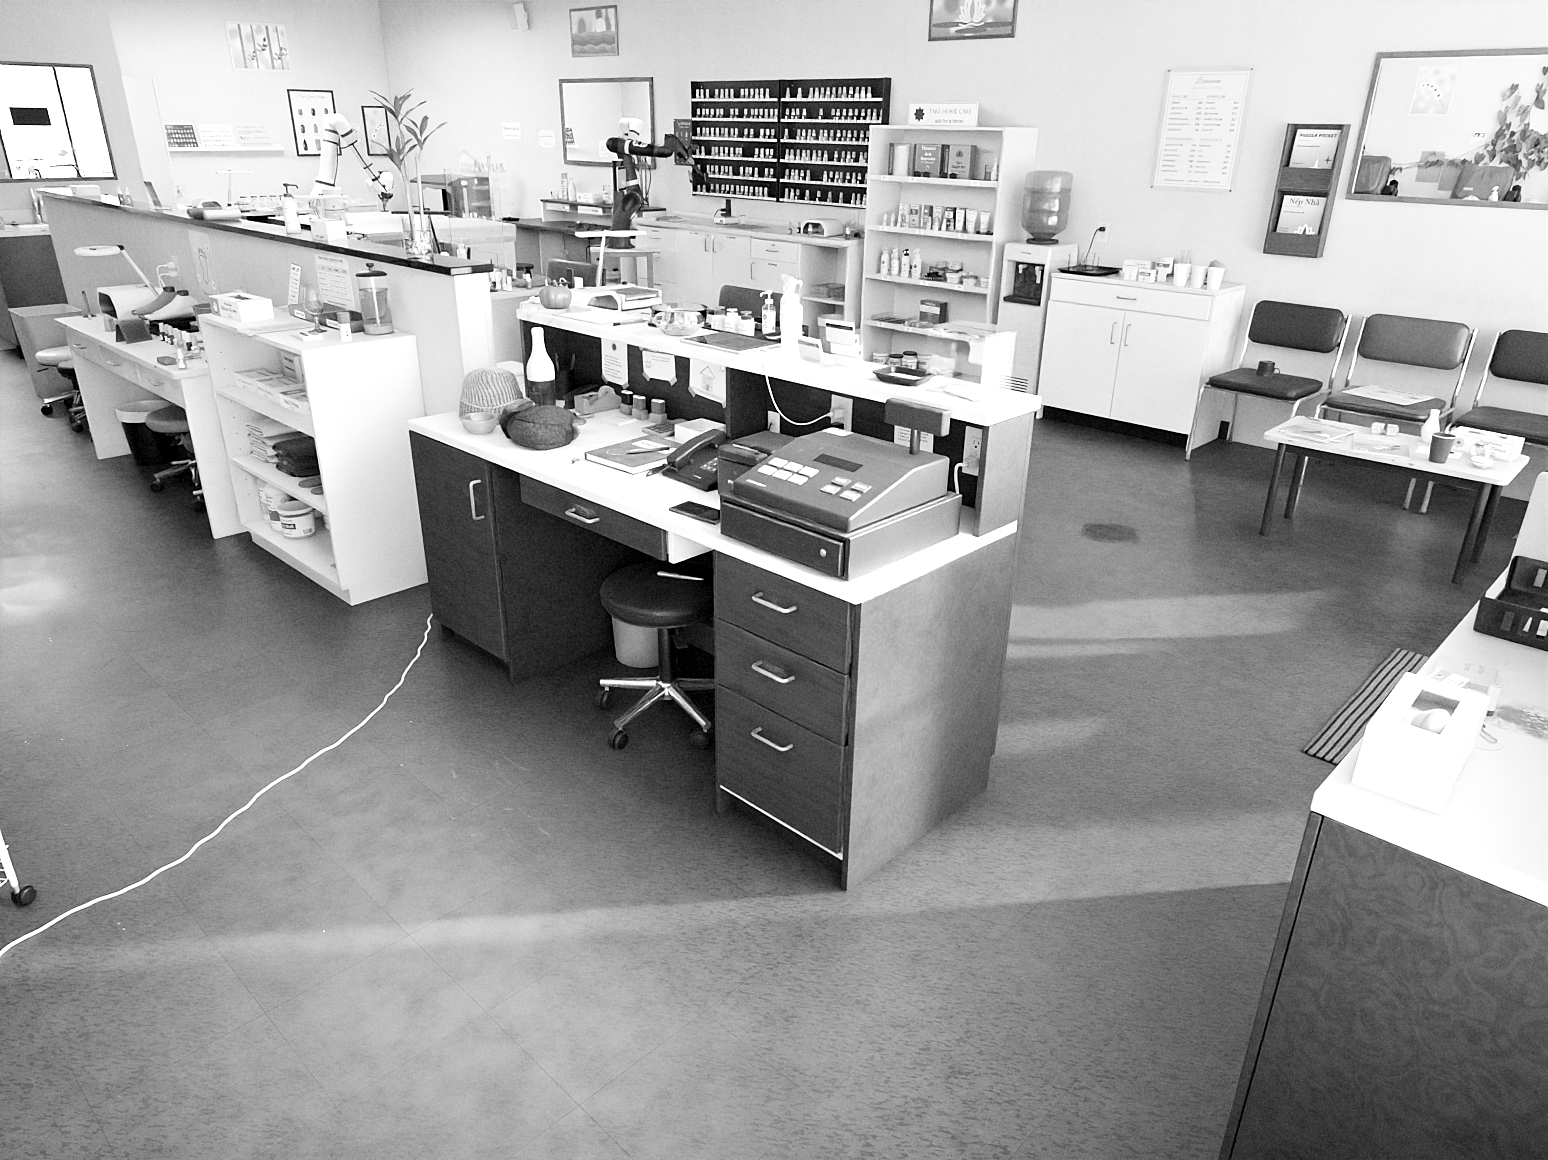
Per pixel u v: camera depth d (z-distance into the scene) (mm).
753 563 2286
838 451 2337
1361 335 5218
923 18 6512
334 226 3959
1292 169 5248
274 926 2284
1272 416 5734
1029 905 2378
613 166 7549
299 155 10539
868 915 2341
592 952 2225
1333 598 3955
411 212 3514
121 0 9154
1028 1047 2012
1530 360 4730
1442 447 3997
